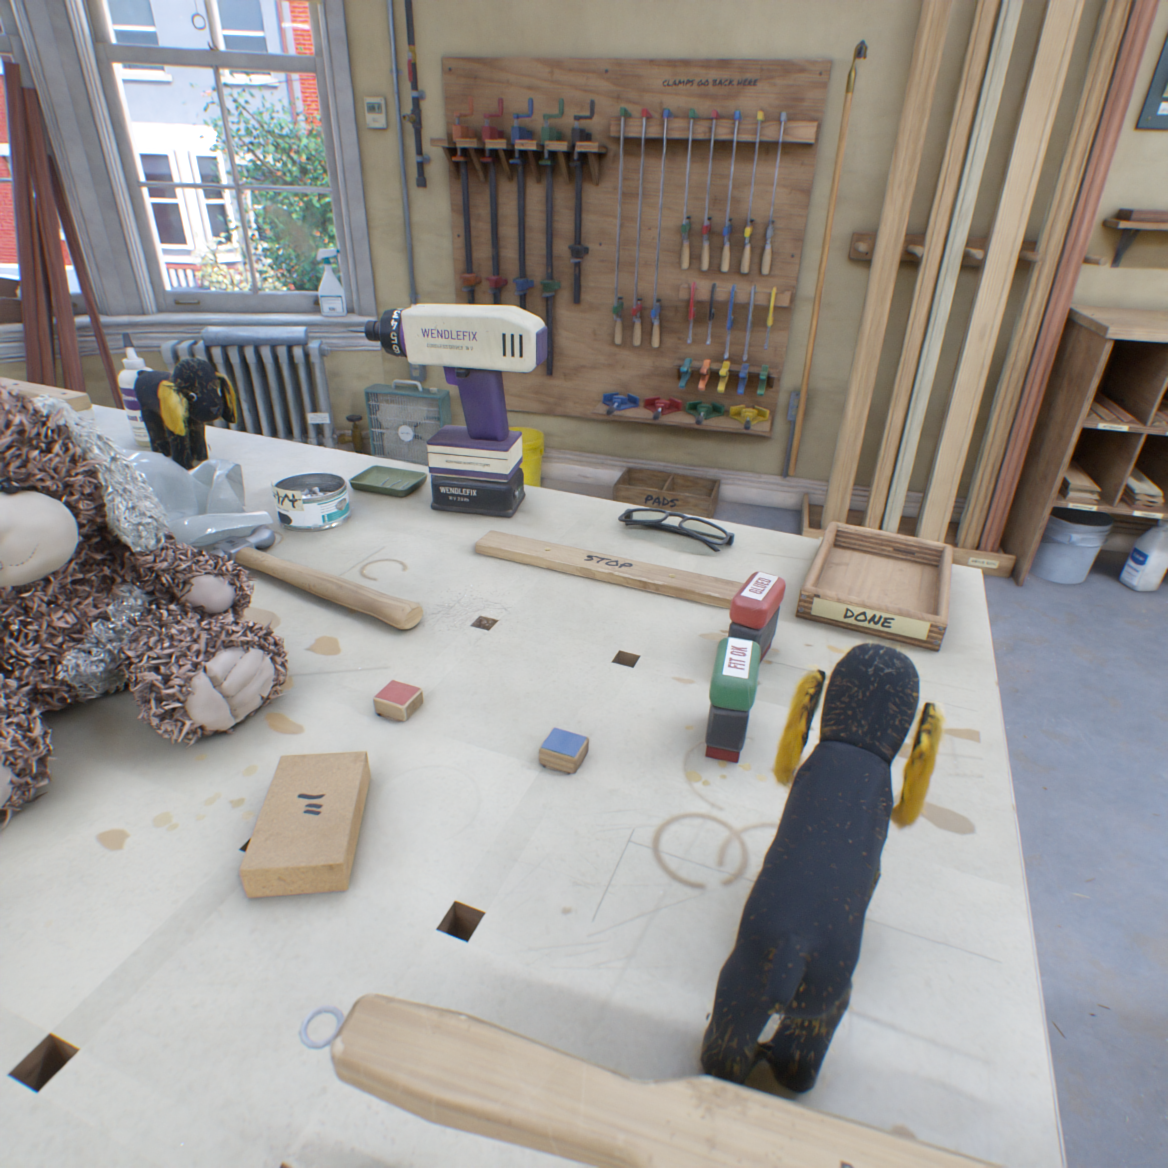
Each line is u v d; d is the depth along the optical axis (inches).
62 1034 14.92
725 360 117.48
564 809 20.61
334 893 18.00
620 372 122.62
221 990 15.81
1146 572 102.90
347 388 134.53
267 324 125.57
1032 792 69.18
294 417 125.94
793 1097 14.36
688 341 113.65
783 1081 14.32
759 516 123.08
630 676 26.14
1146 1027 50.11
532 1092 11.54
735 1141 11.05
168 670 21.06
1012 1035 15.56
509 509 37.37
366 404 129.44
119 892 17.82
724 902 18.16
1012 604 100.13
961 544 110.78
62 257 110.44
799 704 16.90
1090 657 89.46
